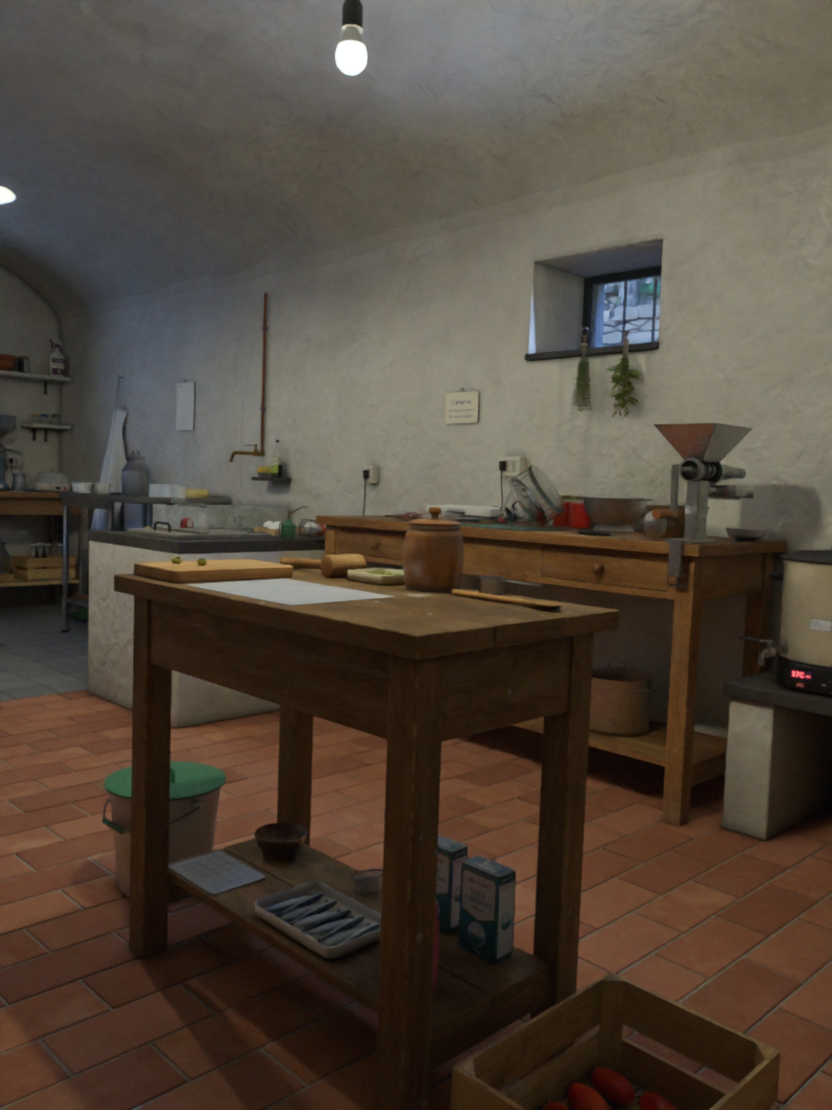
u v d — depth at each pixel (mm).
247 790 3011
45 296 6989
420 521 1814
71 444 7071
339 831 2690
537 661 1535
